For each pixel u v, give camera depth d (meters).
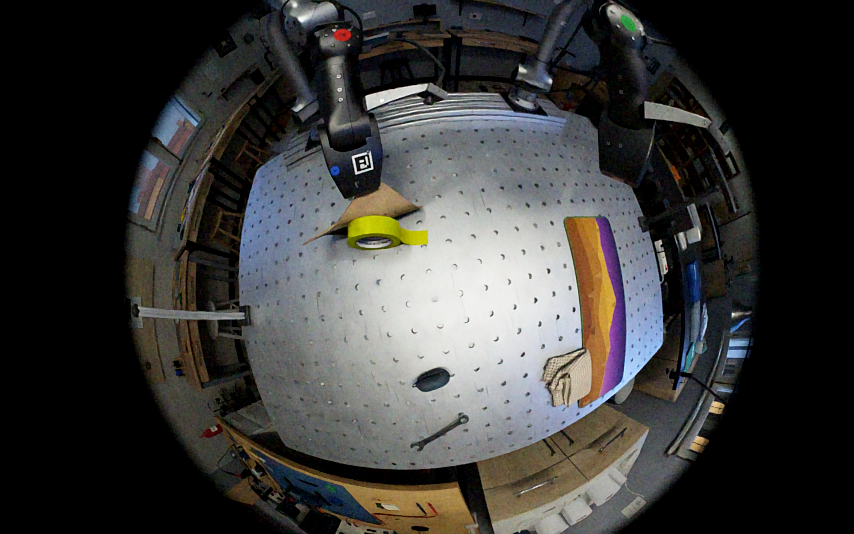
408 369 0.321
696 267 0.277
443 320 0.339
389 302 0.344
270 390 0.286
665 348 0.679
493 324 0.339
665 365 0.531
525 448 0.486
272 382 0.292
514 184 0.394
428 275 0.354
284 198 0.387
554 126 0.450
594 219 0.383
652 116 0.061
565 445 0.399
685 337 0.267
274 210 0.380
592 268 0.359
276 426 0.257
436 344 0.331
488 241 0.368
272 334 0.320
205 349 0.481
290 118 1.436
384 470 0.463
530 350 0.329
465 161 0.403
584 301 0.344
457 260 0.360
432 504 0.209
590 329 0.332
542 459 0.381
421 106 0.396
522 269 0.359
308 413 0.284
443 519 0.182
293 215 0.376
